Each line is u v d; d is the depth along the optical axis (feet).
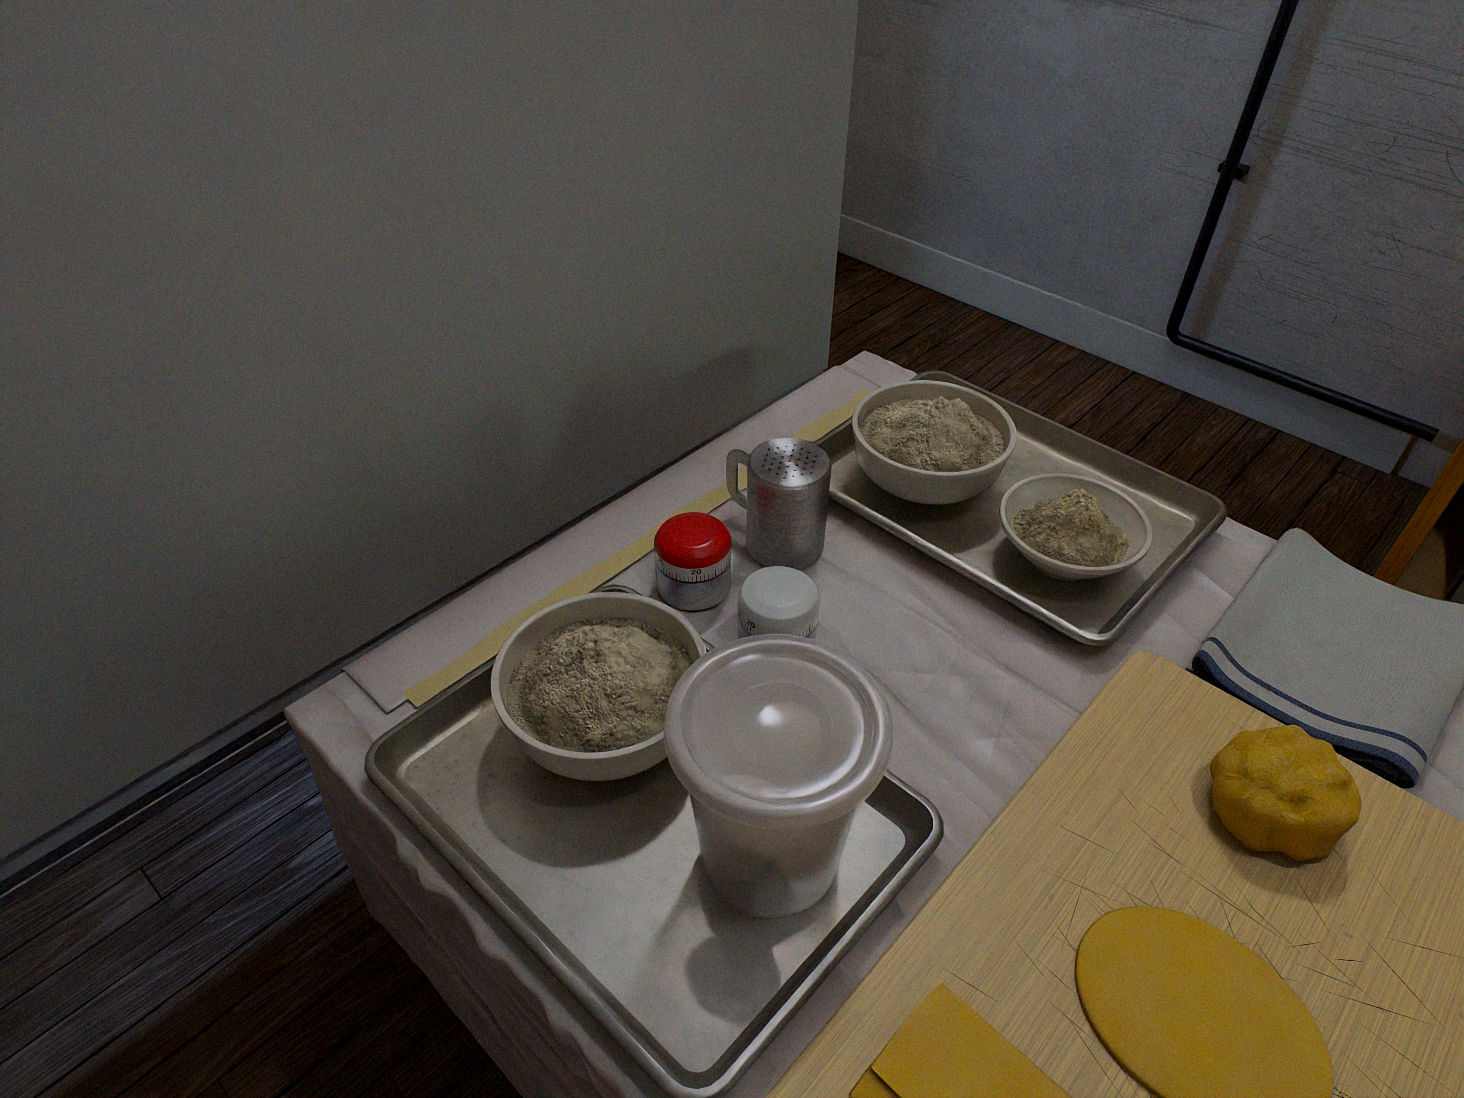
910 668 2.413
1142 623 2.534
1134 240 8.420
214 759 2.927
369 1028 4.629
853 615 2.546
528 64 2.481
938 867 2.014
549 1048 2.022
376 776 2.069
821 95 3.357
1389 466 7.847
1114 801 2.039
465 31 2.317
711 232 3.288
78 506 2.198
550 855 2.015
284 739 5.859
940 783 2.166
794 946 1.877
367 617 3.001
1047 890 1.890
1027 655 2.448
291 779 5.651
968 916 1.849
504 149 2.550
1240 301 8.055
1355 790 1.883
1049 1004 1.729
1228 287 8.066
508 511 3.229
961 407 2.762
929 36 8.790
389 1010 4.691
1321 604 2.537
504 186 2.605
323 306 2.394
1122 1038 1.669
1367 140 6.885
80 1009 4.682
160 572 2.423
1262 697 2.313
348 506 2.744
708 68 2.925
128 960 4.860
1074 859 1.939
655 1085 1.701
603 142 2.774
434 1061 4.523
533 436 3.144
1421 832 1.991
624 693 2.042
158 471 2.293
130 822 2.790
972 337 9.429
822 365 4.218
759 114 3.180
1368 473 7.891
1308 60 6.890
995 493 2.907
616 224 2.961
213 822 5.438
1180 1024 1.684
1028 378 8.896
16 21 1.711
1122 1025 1.684
